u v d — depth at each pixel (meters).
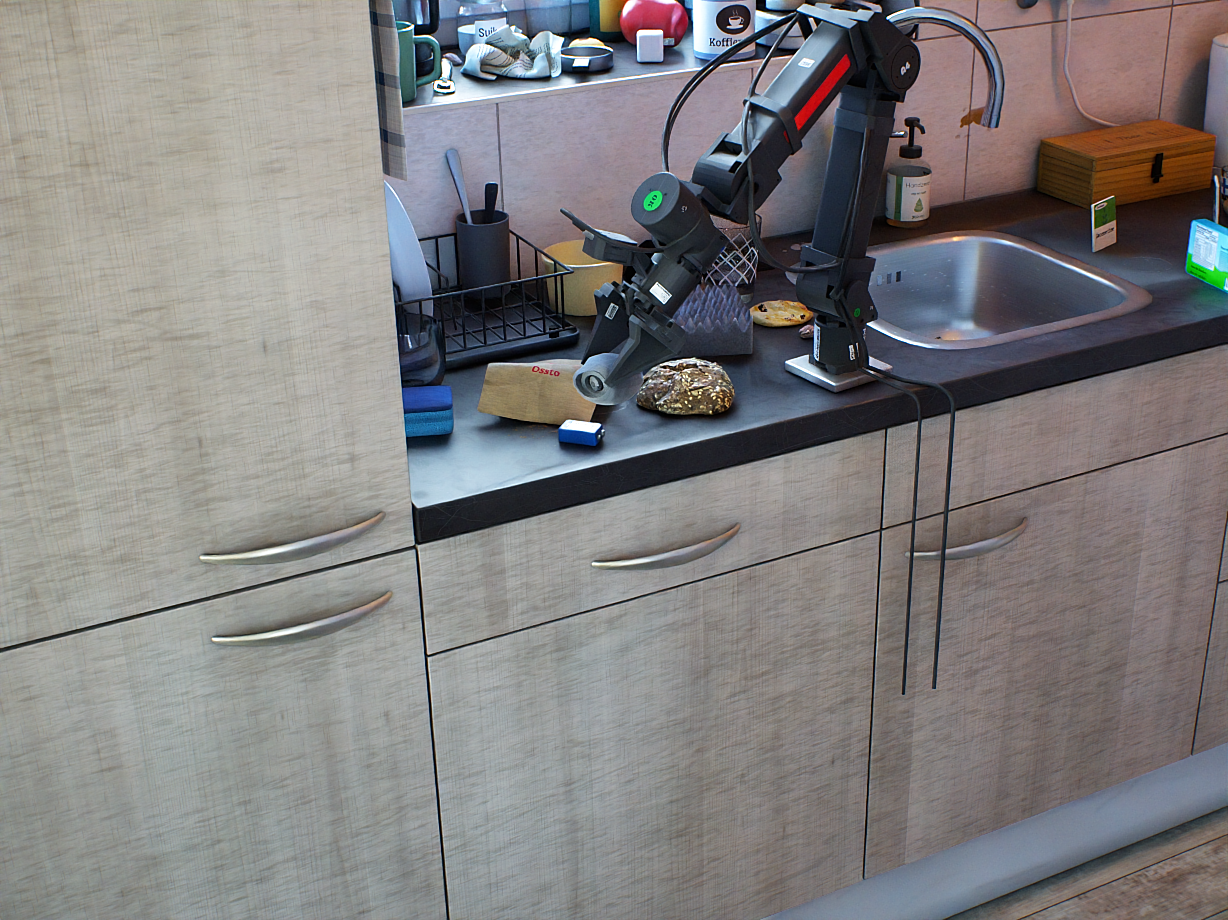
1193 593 2.379
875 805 2.237
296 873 1.838
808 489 1.970
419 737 1.845
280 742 1.764
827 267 1.883
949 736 2.253
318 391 1.631
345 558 1.716
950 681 2.212
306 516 1.677
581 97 2.288
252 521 1.651
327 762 1.801
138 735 1.683
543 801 1.964
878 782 2.222
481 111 2.228
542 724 1.919
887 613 2.110
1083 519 2.213
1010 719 2.298
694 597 1.952
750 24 2.392
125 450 1.563
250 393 1.599
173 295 1.528
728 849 2.138
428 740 1.853
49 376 1.503
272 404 1.614
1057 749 2.370
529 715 1.905
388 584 1.752
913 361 2.061
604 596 1.890
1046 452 2.132
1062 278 2.389
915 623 2.140
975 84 2.591
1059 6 2.608
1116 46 2.692
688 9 2.703
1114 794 2.564
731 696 2.039
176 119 1.469
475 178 2.261
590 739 1.961
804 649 2.066
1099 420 2.155
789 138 1.800
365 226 1.588
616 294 1.831
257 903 1.829
